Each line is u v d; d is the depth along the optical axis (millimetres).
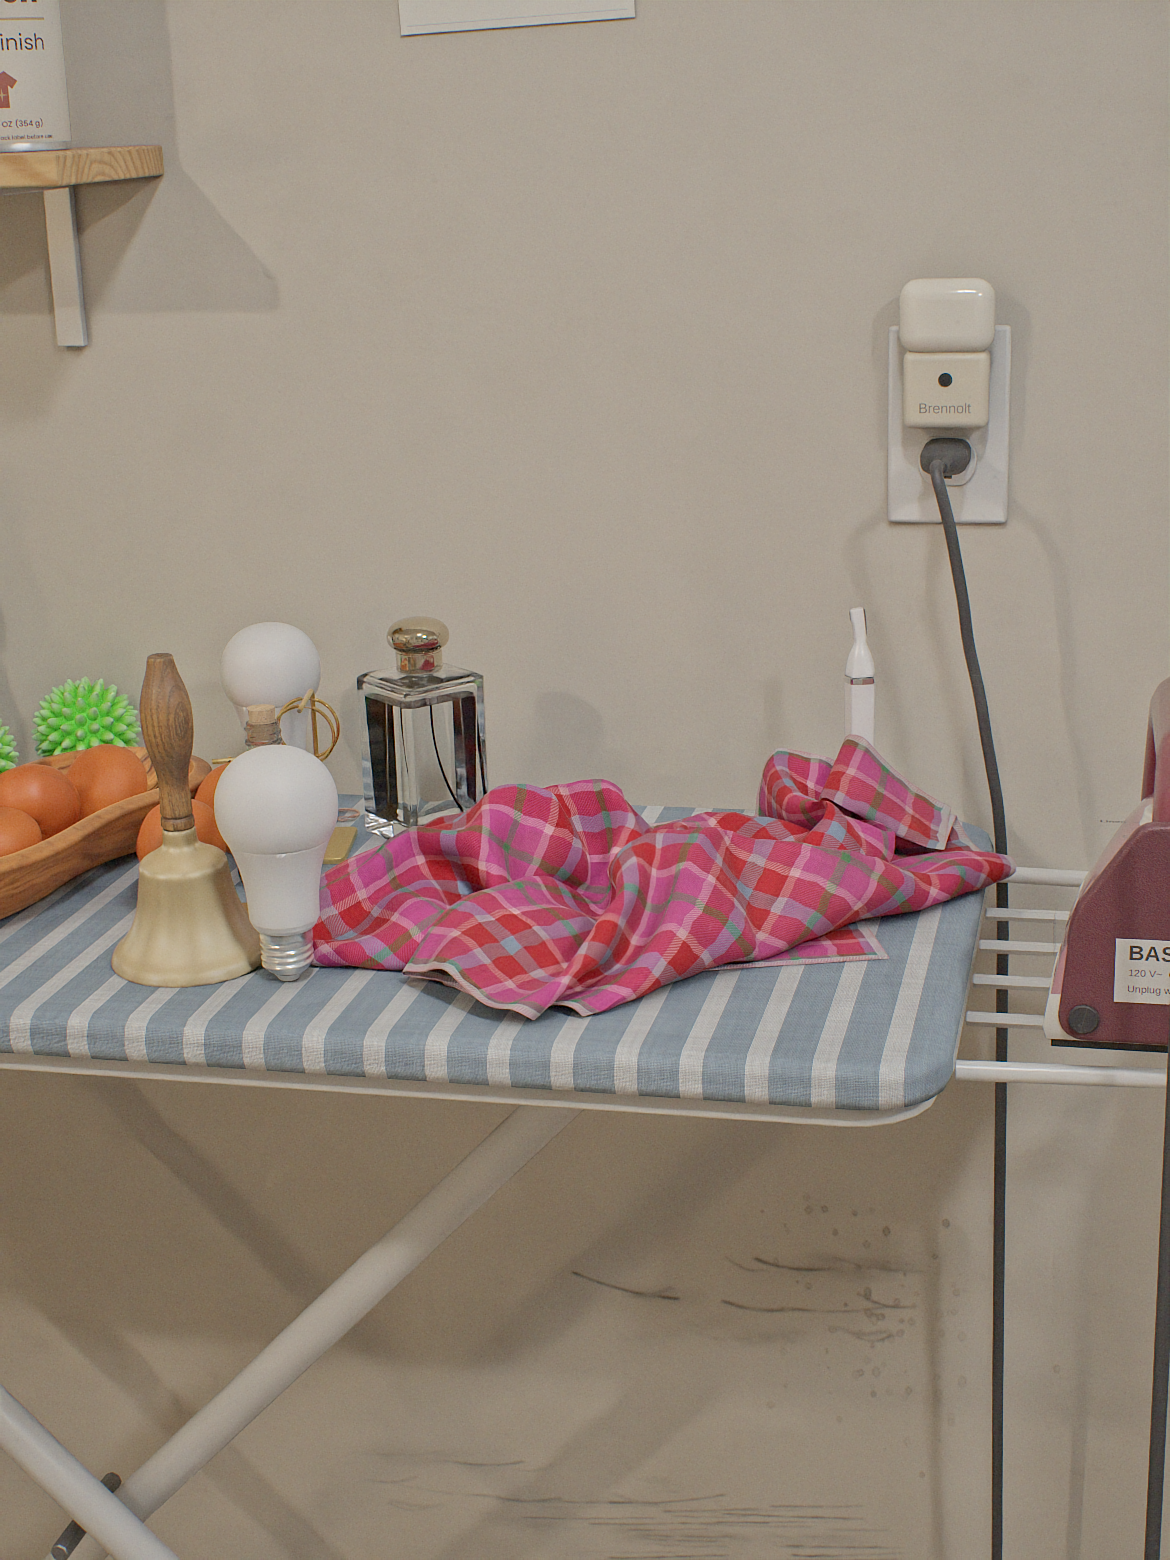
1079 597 1354
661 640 1419
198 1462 1413
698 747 1434
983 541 1357
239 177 1394
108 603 1496
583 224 1356
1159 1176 1447
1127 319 1302
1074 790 1388
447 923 1135
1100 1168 1454
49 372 1459
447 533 1430
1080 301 1305
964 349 1297
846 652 1395
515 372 1391
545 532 1416
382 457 1425
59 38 1318
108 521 1479
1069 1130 1452
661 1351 1565
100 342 1445
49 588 1503
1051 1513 1533
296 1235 1604
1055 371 1319
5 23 1289
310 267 1401
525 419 1398
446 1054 1067
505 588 1432
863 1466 1555
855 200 1317
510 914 1147
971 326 1289
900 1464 1548
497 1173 1305
